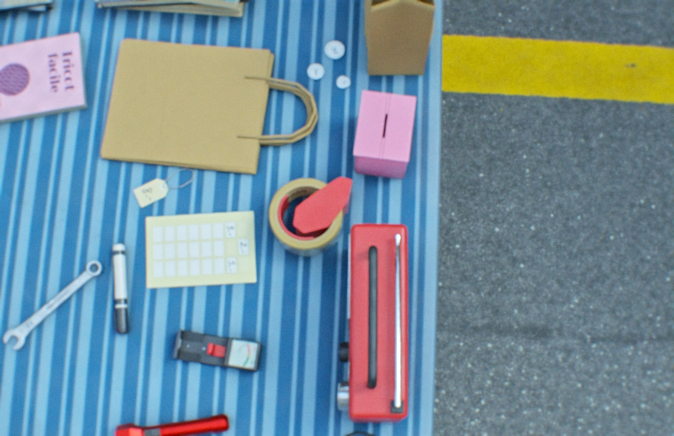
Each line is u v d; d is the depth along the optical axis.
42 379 1.288
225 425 1.246
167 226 1.337
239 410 1.275
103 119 1.379
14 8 1.401
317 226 1.277
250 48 1.402
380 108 1.282
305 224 1.278
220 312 1.307
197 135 1.353
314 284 1.315
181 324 1.304
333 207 1.283
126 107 1.366
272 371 1.286
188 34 1.410
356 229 1.188
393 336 1.155
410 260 1.321
